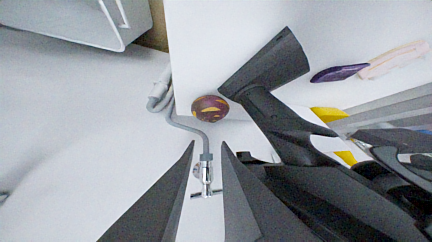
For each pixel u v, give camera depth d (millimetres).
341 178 57
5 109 218
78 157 203
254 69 135
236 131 384
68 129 228
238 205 51
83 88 308
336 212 51
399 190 57
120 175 204
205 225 194
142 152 242
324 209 51
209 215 205
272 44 113
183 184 58
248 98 149
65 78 311
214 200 223
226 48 125
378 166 94
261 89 144
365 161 97
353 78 190
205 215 203
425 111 262
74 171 188
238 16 97
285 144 89
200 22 99
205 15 95
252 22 102
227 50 127
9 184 158
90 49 444
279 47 110
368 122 338
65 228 148
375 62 150
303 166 72
